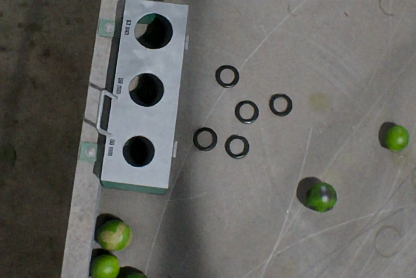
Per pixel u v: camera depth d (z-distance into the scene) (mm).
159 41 1133
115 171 968
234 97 1108
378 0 1163
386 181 1060
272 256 1026
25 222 1737
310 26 1147
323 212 1016
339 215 1044
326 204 1003
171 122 990
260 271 1019
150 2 1049
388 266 1015
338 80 1116
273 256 1026
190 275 1018
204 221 1045
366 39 1139
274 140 1085
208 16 1153
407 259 1017
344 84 1114
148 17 1110
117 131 986
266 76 1119
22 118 1825
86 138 1017
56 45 1889
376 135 1086
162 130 987
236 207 1052
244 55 1131
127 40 1030
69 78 1859
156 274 1019
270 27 1146
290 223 1042
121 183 974
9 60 1876
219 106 1103
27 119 1824
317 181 1063
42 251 1713
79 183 995
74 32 1901
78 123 1820
